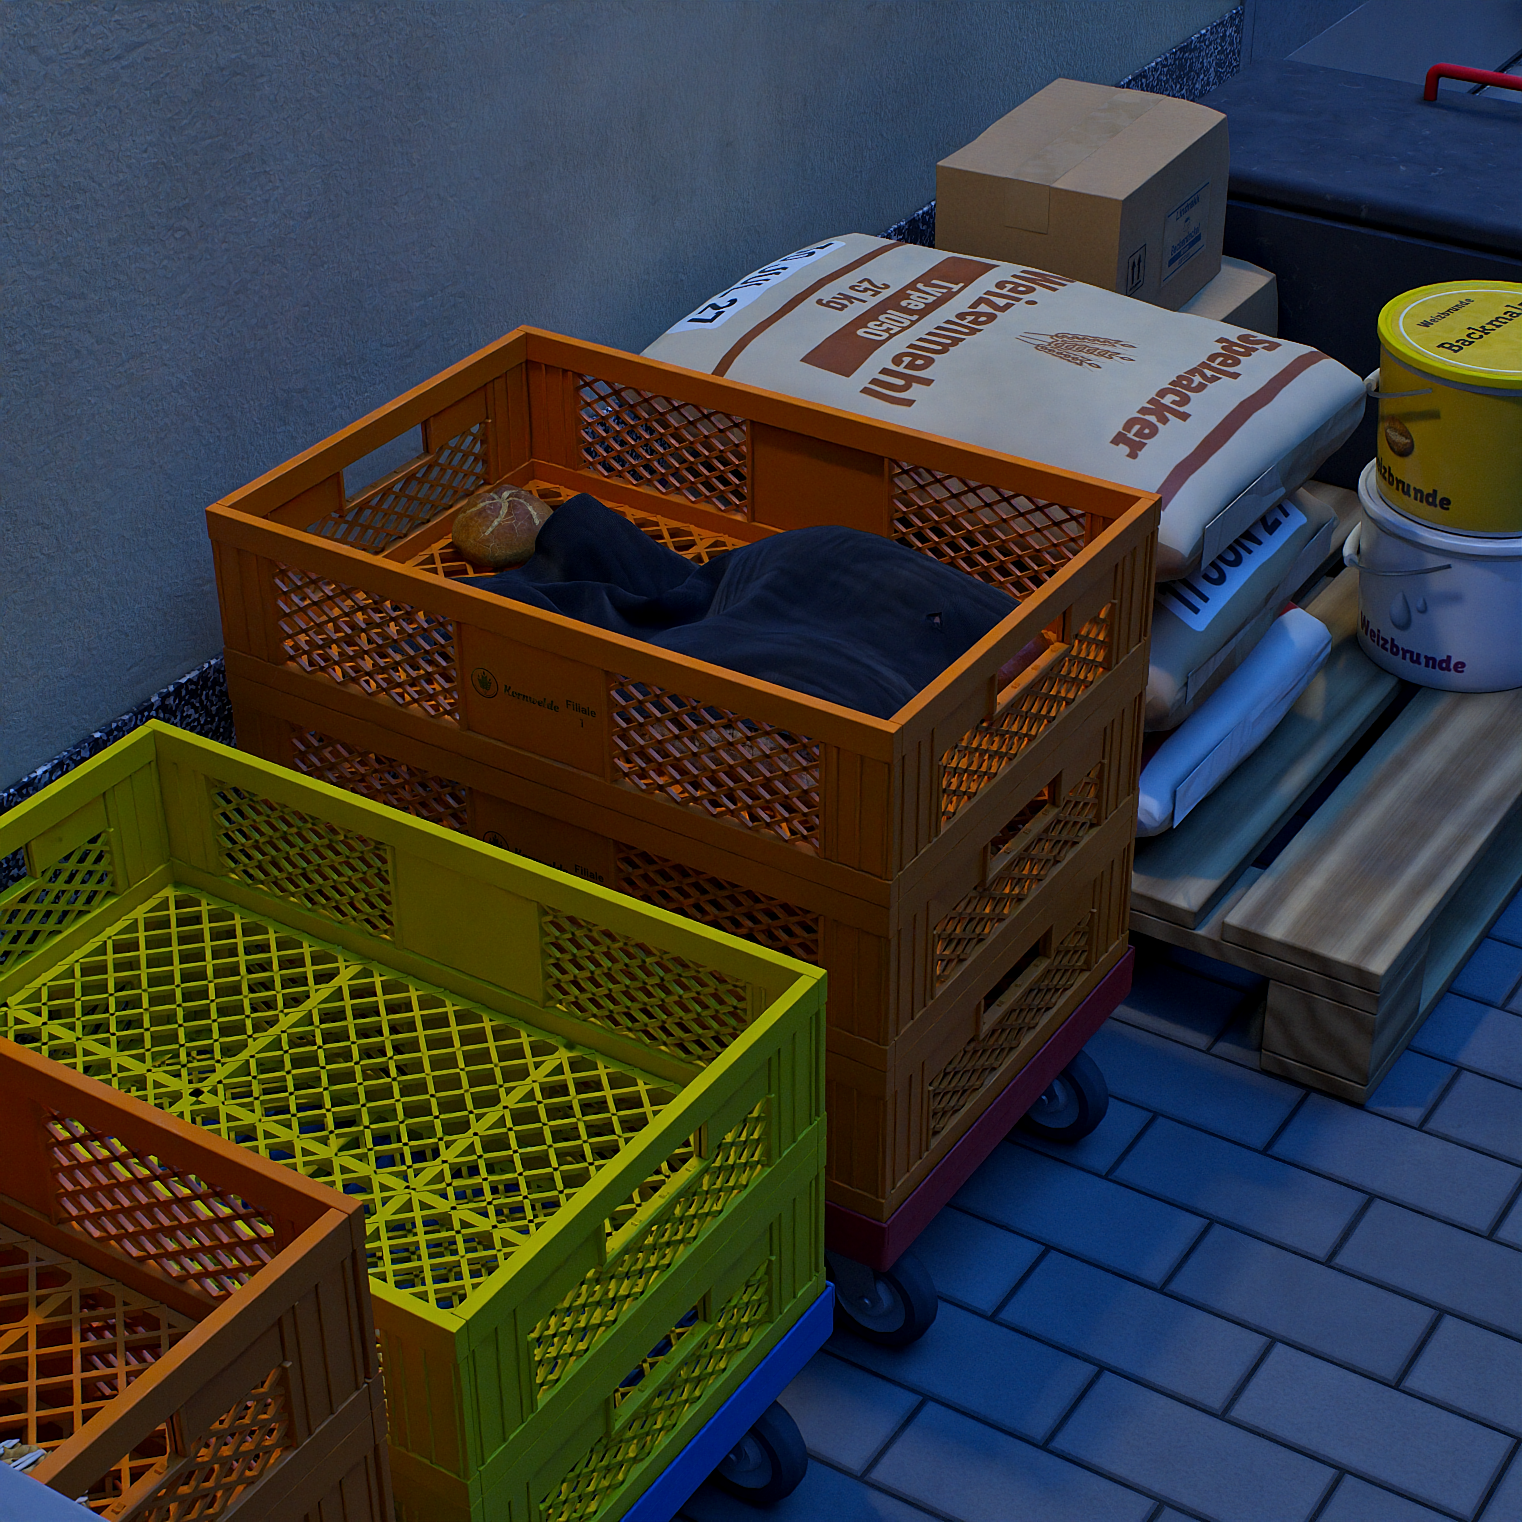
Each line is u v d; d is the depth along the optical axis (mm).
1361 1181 2373
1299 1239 2314
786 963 1872
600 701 1989
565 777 2039
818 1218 1973
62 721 2159
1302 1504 2074
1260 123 3148
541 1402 1702
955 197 2792
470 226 2416
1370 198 2962
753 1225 1882
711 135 2698
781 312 2561
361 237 2296
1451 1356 2200
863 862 1918
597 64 2506
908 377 2454
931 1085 2096
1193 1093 2473
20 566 2072
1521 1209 2343
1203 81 3646
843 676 2013
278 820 2106
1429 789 2615
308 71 2183
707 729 1944
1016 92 3215
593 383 2381
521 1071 2082
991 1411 2154
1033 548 2209
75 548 2116
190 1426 1396
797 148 2840
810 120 2846
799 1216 1947
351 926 2116
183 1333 1579
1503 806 2590
